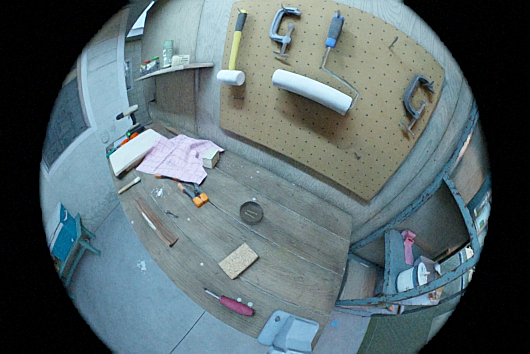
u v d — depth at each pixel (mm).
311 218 530
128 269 666
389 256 351
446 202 199
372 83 226
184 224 410
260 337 203
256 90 424
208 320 656
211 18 244
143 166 532
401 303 186
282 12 169
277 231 467
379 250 602
